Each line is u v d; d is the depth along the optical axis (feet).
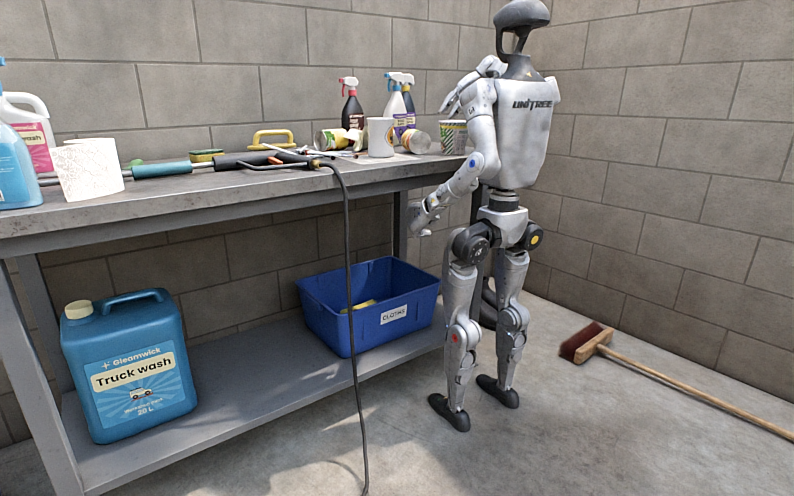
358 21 5.395
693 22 5.029
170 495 3.966
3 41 3.590
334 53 5.342
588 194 6.595
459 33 6.375
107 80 4.093
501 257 4.601
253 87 4.904
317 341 5.292
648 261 6.058
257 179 3.326
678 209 5.597
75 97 3.990
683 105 5.299
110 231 2.847
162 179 3.397
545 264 7.533
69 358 3.366
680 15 5.120
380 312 4.941
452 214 7.473
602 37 5.920
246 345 5.219
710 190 5.255
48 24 3.724
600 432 4.641
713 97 5.028
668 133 5.505
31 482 4.104
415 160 4.171
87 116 4.088
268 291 5.829
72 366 3.407
